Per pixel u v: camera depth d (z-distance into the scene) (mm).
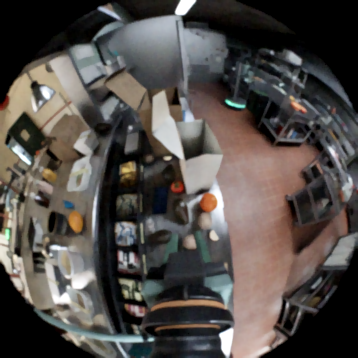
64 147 447
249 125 2002
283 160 1555
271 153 1645
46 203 446
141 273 340
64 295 182
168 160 618
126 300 298
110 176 634
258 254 1026
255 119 2106
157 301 54
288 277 721
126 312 278
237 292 844
